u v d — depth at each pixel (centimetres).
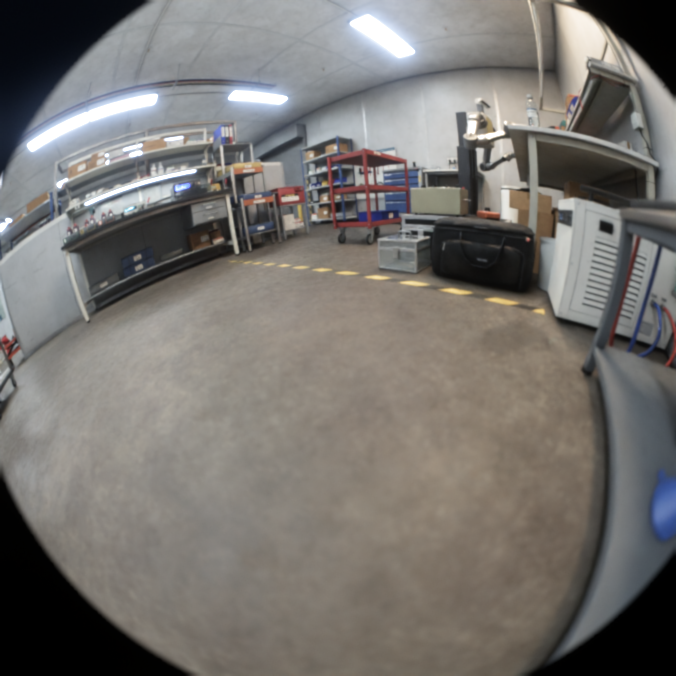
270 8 63.2
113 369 58.7
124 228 166.5
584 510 16.9
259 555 19.9
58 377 50.0
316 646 8.1
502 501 24.3
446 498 27.0
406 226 132.8
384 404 45.5
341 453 36.2
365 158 163.4
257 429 41.0
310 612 13.0
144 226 192.4
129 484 24.1
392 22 111.6
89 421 34.6
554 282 72.9
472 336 63.8
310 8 77.7
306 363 59.3
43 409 29.2
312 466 34.0
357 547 22.0
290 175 537.6
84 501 14.4
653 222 13.3
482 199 313.5
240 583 15.3
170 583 10.9
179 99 181.4
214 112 280.9
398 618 12.1
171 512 22.5
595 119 62.2
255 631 8.6
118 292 185.0
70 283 123.7
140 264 176.5
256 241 334.3
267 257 202.5
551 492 22.5
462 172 164.8
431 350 60.0
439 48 159.4
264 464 34.1
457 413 41.1
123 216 133.5
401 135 340.0
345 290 103.9
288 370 57.2
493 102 217.5
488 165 175.9
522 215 105.5
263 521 24.9
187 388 51.4
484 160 177.4
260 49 139.3
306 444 38.0
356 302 91.1
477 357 55.3
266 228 267.1
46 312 96.0
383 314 80.3
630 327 46.0
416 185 321.4
